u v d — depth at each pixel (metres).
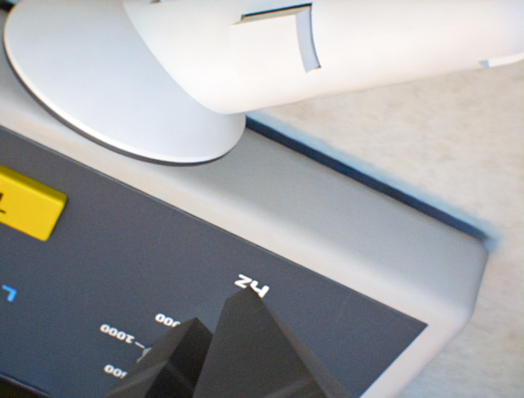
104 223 0.381
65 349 0.431
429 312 0.381
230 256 0.380
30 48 0.311
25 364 0.442
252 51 0.297
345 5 0.293
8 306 0.420
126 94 0.307
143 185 0.367
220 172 0.370
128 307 0.408
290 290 0.385
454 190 0.388
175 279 0.393
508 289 0.432
